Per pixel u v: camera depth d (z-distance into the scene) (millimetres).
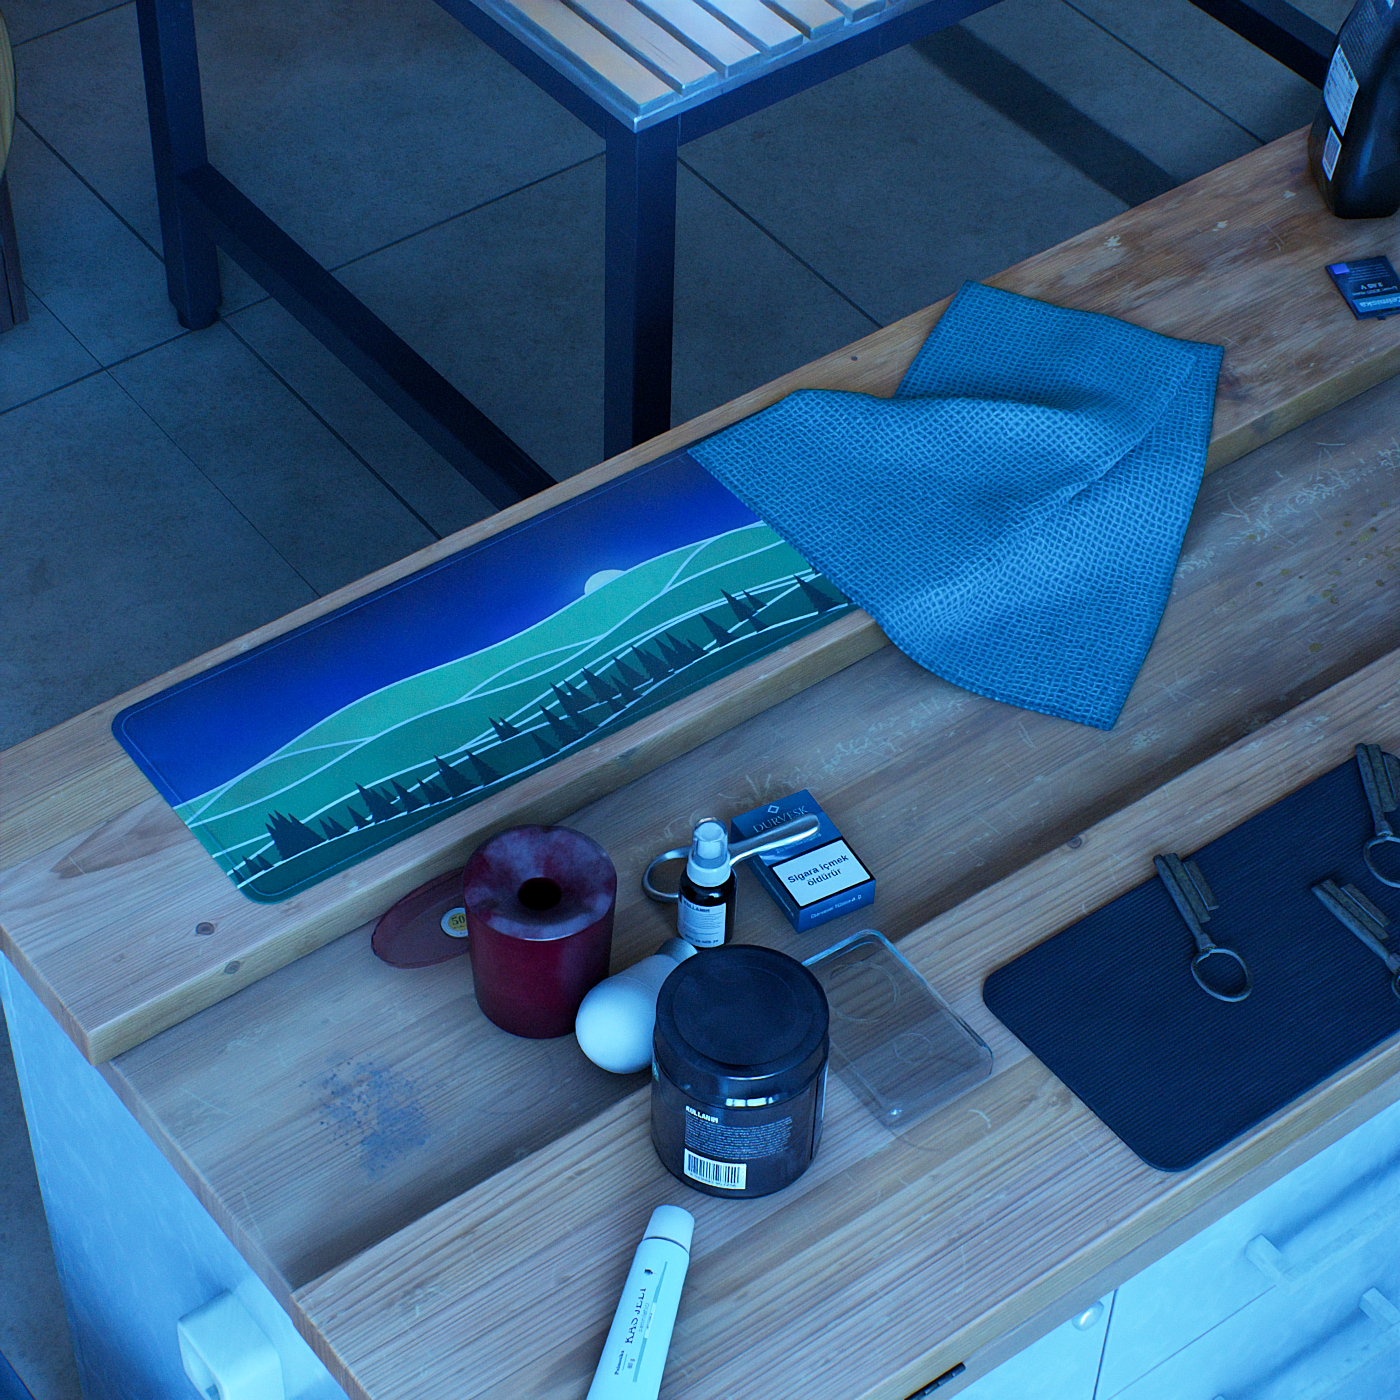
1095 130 4054
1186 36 4196
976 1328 1881
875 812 2191
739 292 3823
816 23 2815
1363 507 2408
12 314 3632
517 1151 1995
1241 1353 2260
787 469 2362
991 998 2036
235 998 2071
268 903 2078
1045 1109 1983
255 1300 2065
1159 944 2069
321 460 3608
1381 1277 2345
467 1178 1981
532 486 3259
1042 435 2370
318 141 4002
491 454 3290
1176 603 2334
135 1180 2185
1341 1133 2049
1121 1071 2000
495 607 2263
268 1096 2019
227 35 4148
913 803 2197
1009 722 2251
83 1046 2019
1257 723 2256
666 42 2791
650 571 2291
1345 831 2138
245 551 3507
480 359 3730
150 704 2193
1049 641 2301
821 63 2858
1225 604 2335
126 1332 2404
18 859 2099
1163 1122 1974
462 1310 1876
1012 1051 2013
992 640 2300
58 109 4034
